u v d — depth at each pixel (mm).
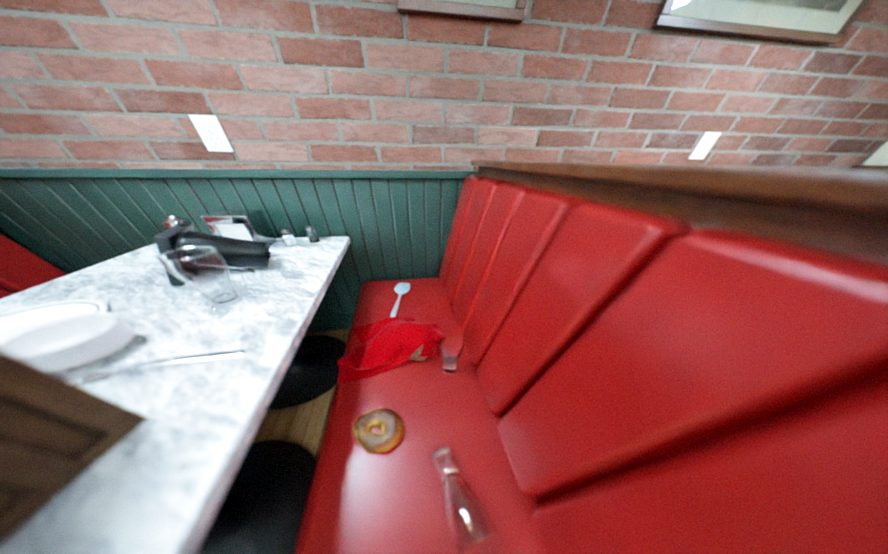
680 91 841
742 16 718
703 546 187
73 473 234
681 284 214
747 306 175
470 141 854
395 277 1204
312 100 722
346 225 986
